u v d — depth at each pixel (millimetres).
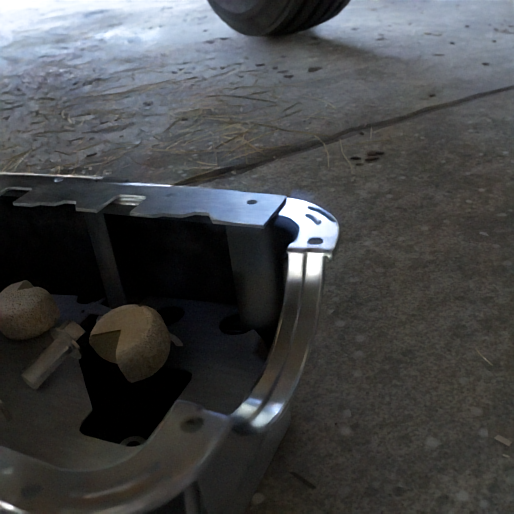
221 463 304
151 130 1202
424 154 949
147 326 415
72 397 419
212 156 1036
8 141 1273
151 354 409
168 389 536
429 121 1081
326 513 416
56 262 588
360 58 1548
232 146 1068
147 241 500
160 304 508
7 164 1140
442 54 1514
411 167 911
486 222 744
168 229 484
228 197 421
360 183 879
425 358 544
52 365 436
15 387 439
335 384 530
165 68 1688
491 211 767
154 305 508
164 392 541
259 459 439
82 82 1658
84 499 215
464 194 816
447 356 542
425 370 530
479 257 677
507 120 1053
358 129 1089
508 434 454
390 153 966
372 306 621
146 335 409
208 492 294
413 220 768
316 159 975
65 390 427
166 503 265
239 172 974
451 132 1023
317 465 454
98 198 446
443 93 1222
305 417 500
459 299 614
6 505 215
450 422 474
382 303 624
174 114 1279
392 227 758
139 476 221
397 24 1932
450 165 903
